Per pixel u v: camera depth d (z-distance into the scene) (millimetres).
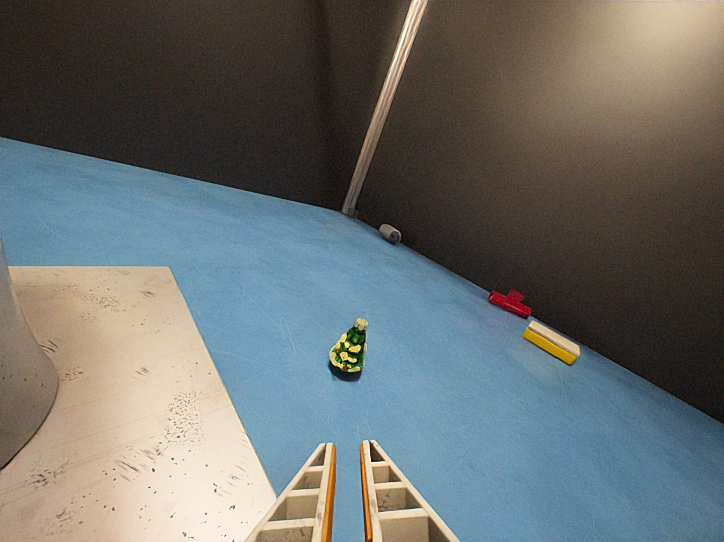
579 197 672
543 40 721
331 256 582
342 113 986
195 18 613
